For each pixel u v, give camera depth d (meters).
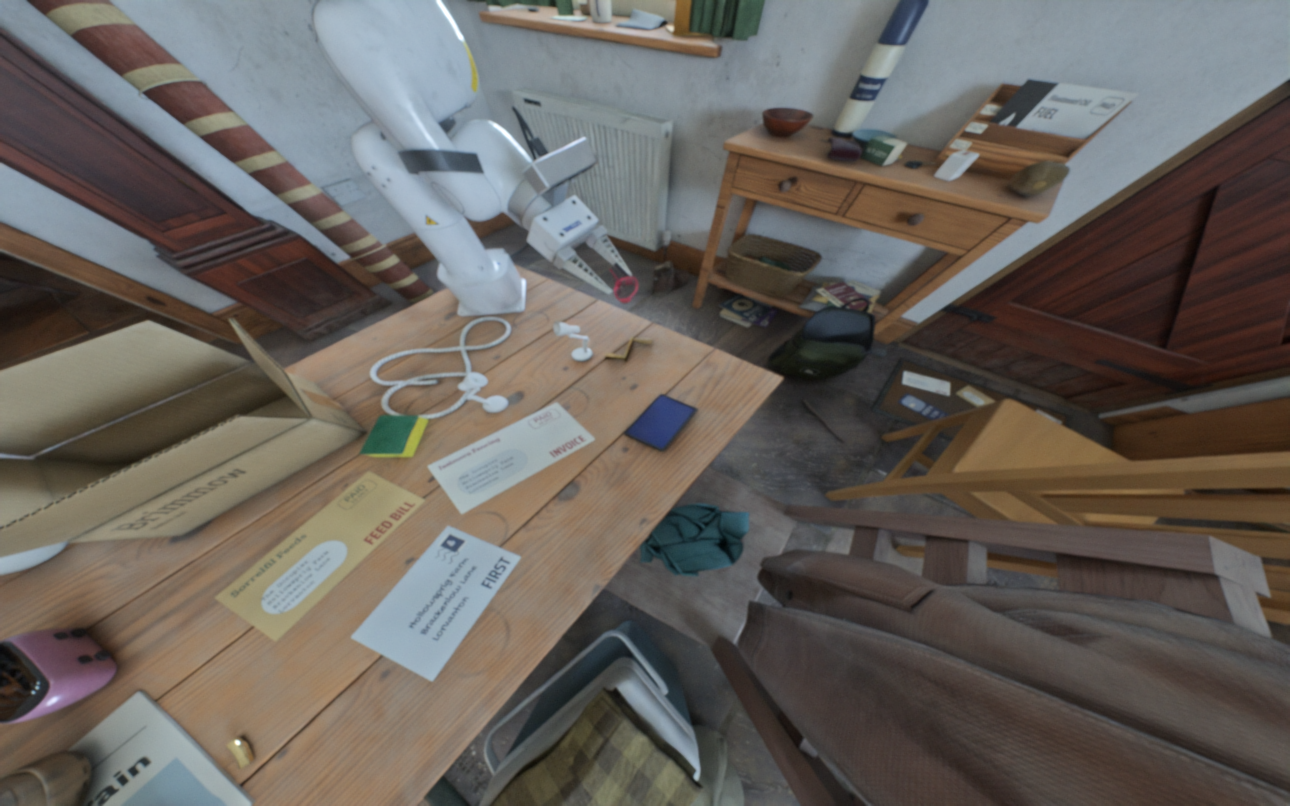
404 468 0.399
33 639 0.277
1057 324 1.105
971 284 1.116
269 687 0.285
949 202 0.749
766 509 0.650
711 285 1.722
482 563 0.341
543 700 0.736
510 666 0.296
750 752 0.760
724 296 1.675
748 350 1.467
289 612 0.314
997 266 1.032
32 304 1.556
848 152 0.786
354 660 0.296
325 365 0.486
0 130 0.729
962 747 0.164
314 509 0.370
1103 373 1.164
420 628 0.309
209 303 1.281
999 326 1.209
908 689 0.194
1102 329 1.063
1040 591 0.222
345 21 0.210
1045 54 0.672
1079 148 0.698
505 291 0.525
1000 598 0.237
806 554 0.436
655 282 1.567
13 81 0.706
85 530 0.282
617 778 0.475
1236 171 0.687
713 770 0.631
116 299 1.584
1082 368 1.186
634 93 1.145
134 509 0.298
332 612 0.316
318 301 1.366
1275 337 0.868
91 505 0.254
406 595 0.324
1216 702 0.136
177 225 0.997
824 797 0.253
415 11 0.222
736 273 1.405
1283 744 0.121
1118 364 1.114
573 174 0.302
